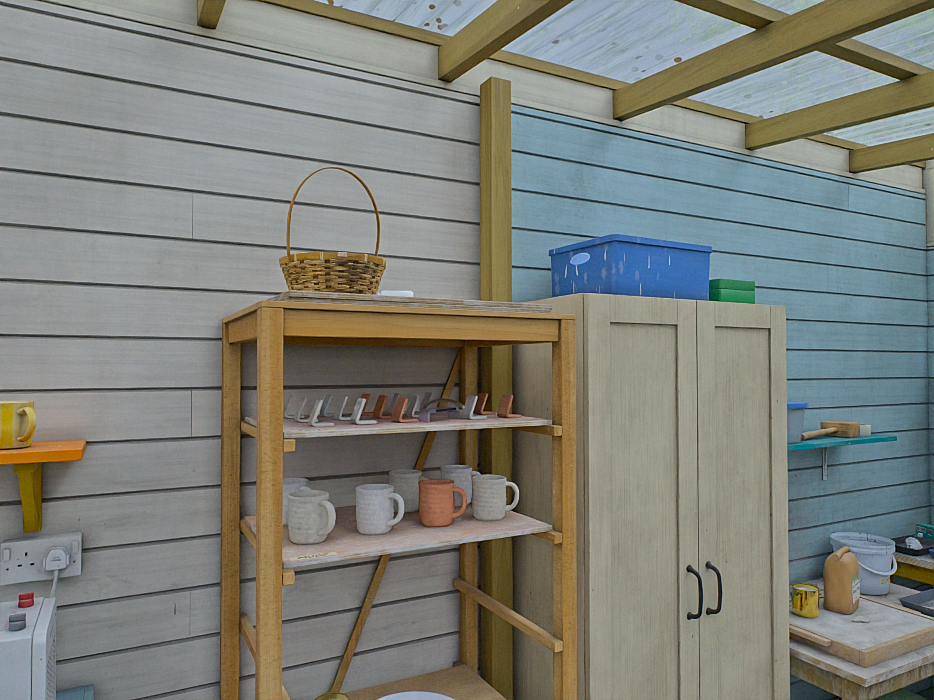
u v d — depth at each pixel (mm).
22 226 1427
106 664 1483
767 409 1945
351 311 1254
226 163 1623
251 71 1655
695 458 1792
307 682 1694
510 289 1890
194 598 1571
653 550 1726
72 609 1454
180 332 1567
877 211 2900
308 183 1718
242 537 1625
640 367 1716
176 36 1575
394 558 1816
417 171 1864
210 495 1592
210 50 1610
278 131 1684
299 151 1708
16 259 1418
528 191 2043
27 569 1387
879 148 2718
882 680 1838
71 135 1469
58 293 1453
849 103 2165
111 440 1496
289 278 1417
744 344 1903
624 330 1693
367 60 1815
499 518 1532
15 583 1407
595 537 1628
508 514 1594
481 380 1908
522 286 2023
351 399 1762
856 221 2827
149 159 1543
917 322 3031
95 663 1473
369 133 1799
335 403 1741
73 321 1465
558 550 1474
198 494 1580
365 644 1768
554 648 1448
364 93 1794
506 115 1894
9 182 1414
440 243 1894
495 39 1625
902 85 2019
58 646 1441
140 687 1514
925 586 3024
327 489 1727
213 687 1588
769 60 1687
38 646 1128
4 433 1278
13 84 1421
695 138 2382
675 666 1756
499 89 1885
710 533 1814
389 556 1788
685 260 1888
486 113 1895
